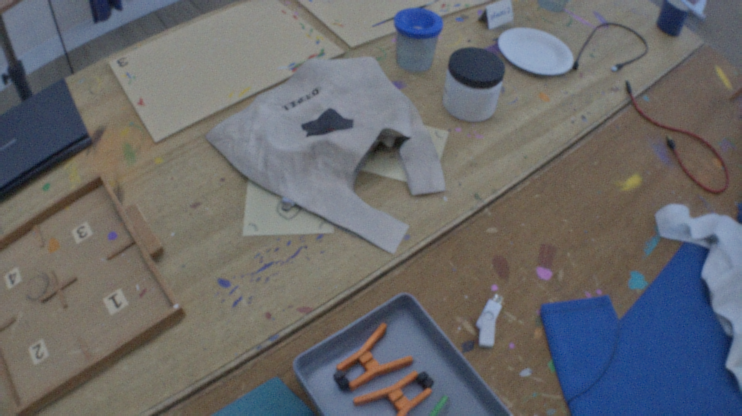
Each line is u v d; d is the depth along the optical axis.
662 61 1.035
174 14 2.446
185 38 1.019
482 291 0.673
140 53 0.990
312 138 0.799
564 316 0.643
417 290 0.674
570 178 0.800
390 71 0.959
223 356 0.611
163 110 0.877
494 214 0.753
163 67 0.957
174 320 0.631
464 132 0.860
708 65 1.052
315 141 0.764
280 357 0.613
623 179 0.801
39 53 2.167
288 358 0.612
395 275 0.688
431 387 0.588
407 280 0.683
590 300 0.656
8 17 1.914
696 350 0.597
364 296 0.668
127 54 0.990
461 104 0.852
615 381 0.581
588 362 0.600
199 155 0.820
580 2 1.173
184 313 0.637
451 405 0.573
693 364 0.584
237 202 0.761
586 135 0.880
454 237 0.727
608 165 0.820
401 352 0.616
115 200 0.728
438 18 0.911
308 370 0.600
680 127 0.893
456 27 1.062
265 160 0.768
